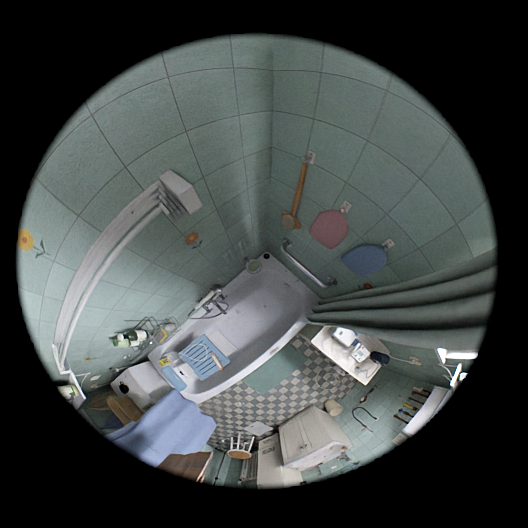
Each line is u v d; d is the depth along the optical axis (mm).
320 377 1226
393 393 510
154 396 565
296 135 288
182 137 192
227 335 1389
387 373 836
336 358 698
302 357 1352
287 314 1370
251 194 540
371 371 608
